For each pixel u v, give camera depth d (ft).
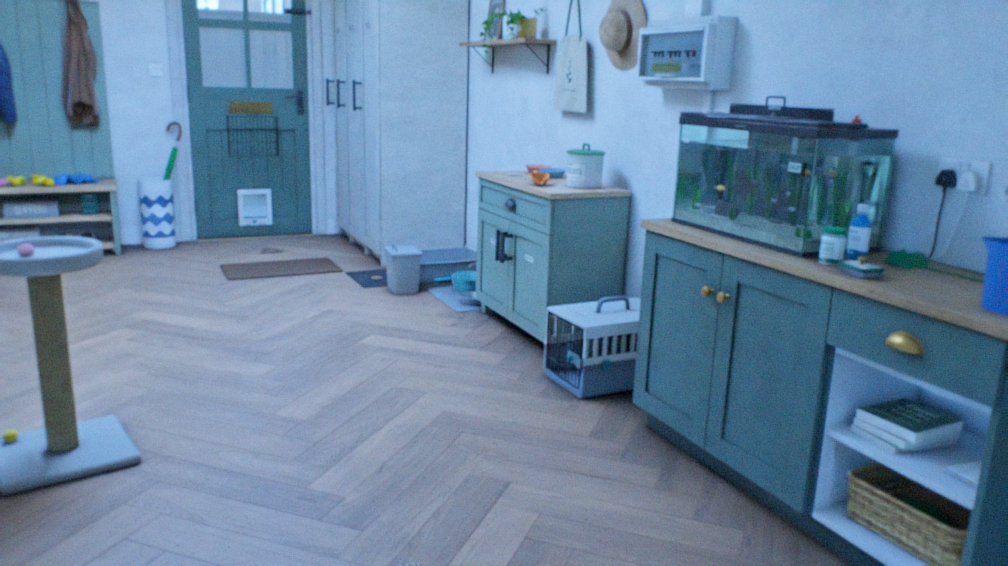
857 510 6.981
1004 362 5.446
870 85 7.937
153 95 18.203
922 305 5.914
